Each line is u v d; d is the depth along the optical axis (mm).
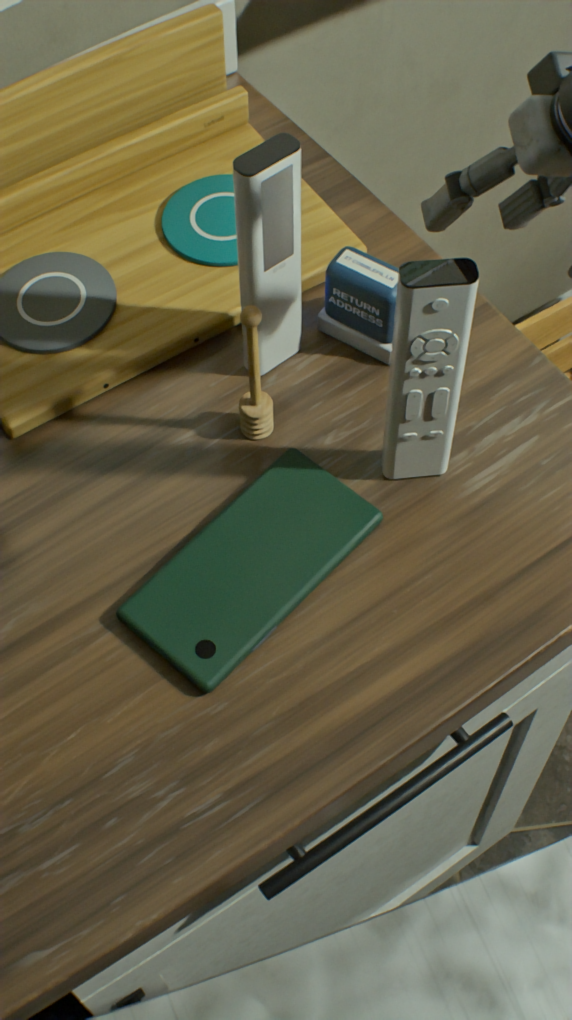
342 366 823
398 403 711
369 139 1175
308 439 794
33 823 665
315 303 851
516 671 714
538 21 1192
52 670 713
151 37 845
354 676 711
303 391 813
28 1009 624
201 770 682
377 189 1242
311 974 620
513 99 1268
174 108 908
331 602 735
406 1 1058
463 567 747
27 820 666
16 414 783
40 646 721
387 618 730
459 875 1407
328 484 764
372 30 1062
